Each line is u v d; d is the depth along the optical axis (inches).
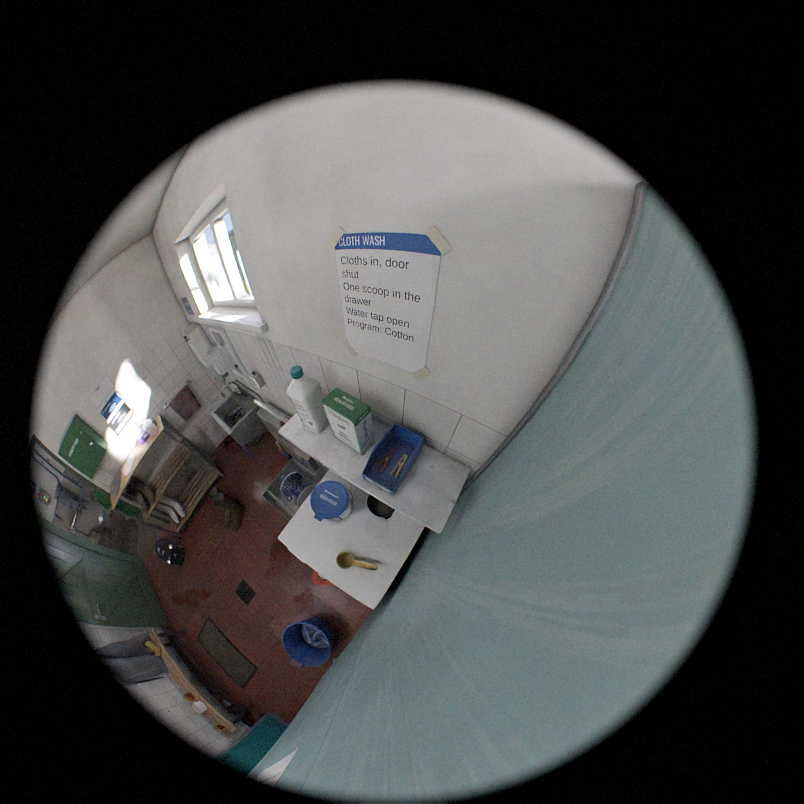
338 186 6.20
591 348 6.29
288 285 15.38
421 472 22.95
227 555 57.30
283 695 29.56
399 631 13.50
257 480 75.15
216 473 71.36
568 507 4.94
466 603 7.64
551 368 10.17
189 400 55.09
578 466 5.31
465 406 16.99
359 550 34.64
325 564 32.87
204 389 61.74
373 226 8.41
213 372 62.46
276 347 25.87
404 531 36.77
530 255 6.12
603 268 4.11
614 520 2.81
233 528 61.37
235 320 24.51
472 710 2.14
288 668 37.33
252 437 54.57
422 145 2.87
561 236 4.35
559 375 9.38
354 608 52.81
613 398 4.23
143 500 39.73
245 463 79.02
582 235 3.59
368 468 22.14
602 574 2.36
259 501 70.48
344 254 10.82
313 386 20.36
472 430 18.71
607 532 2.87
